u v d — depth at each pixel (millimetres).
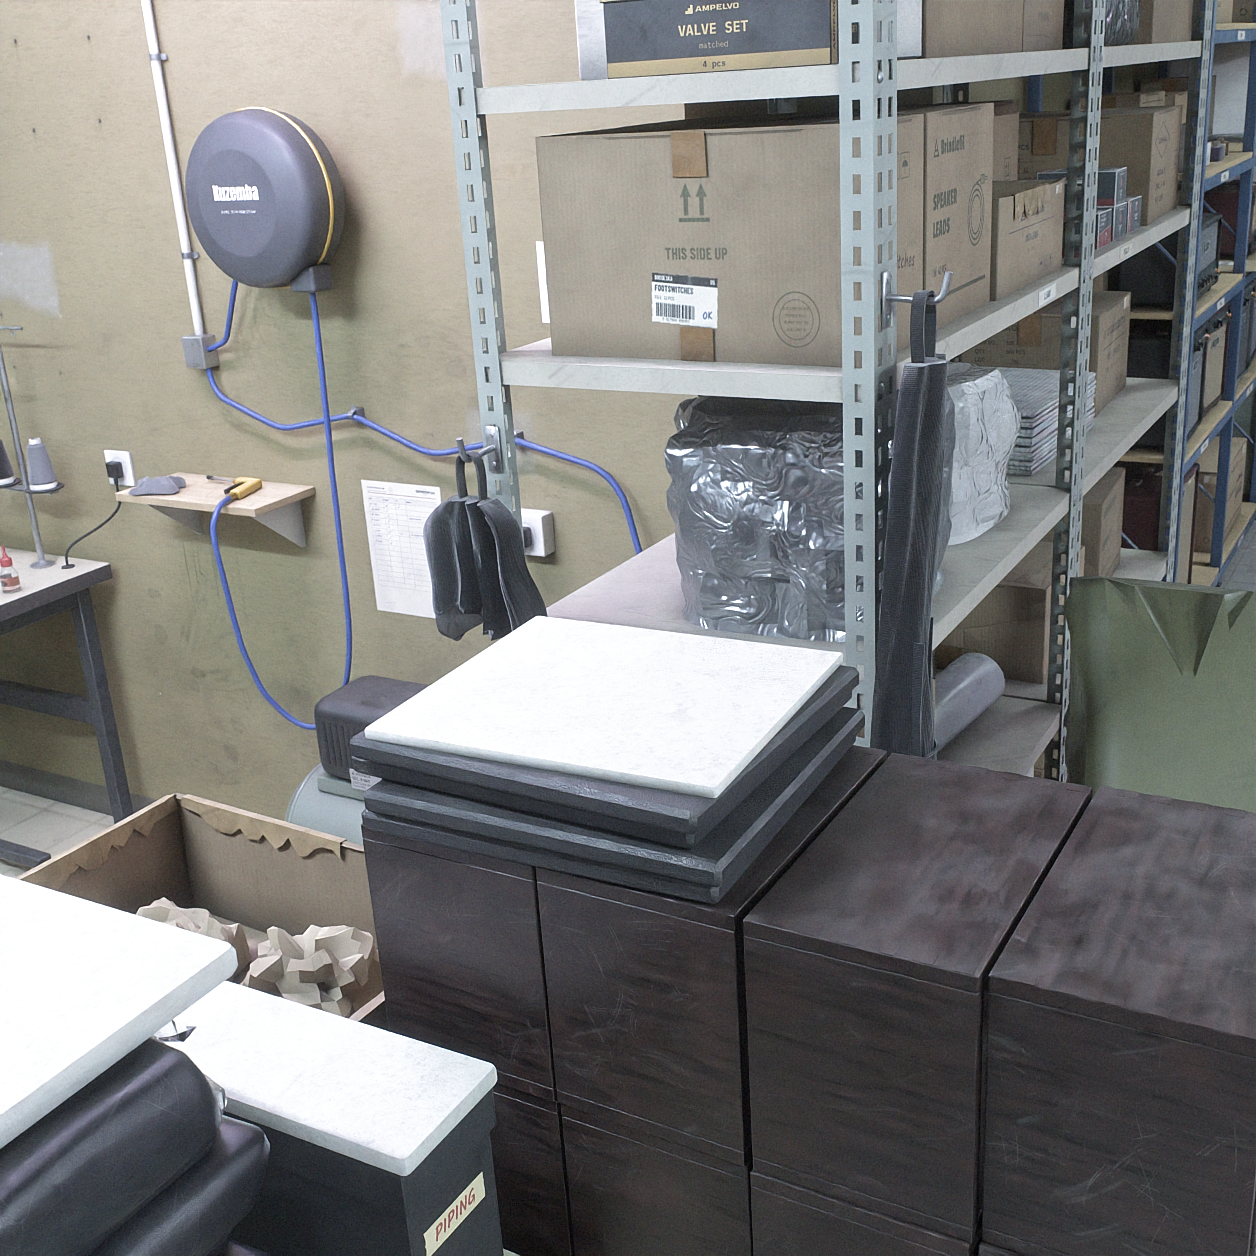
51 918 931
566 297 1987
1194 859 984
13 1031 818
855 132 1661
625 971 1019
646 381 1909
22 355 3592
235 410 3293
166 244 3232
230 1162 890
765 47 1731
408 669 3290
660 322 1930
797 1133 986
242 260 2888
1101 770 2020
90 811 4072
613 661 1166
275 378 3201
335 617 3351
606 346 1983
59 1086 781
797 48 1712
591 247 1943
